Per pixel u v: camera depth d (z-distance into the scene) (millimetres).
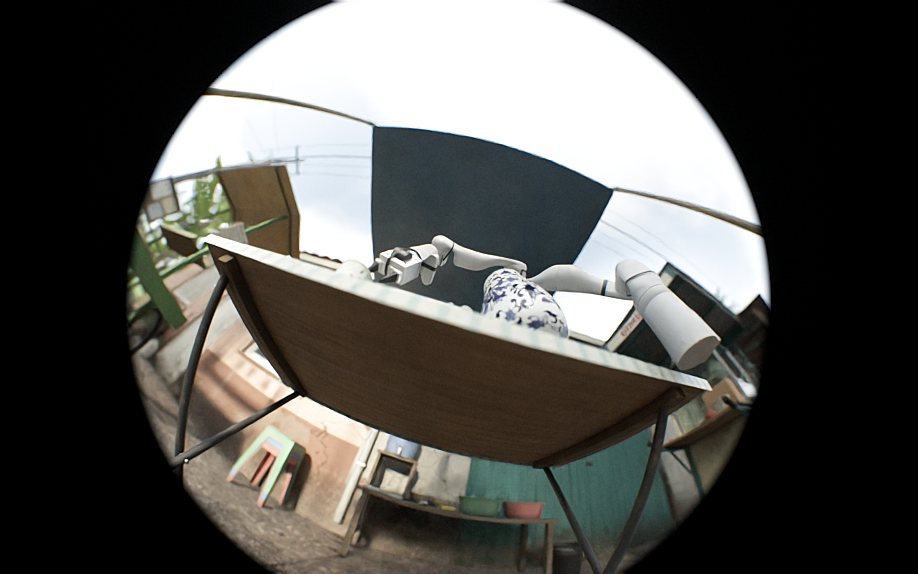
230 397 1261
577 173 1110
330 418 1526
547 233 1449
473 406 350
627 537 143
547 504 1249
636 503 173
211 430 948
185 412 174
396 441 1297
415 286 2124
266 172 1175
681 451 1490
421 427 488
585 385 257
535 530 1051
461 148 1193
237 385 1383
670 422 1929
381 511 1031
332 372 407
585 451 383
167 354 1193
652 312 296
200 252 759
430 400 369
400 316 246
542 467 519
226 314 2043
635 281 358
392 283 2225
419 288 2126
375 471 1143
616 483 1345
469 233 1571
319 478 1091
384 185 1493
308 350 375
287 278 256
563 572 551
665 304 268
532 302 373
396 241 1818
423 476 1332
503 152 1154
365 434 1509
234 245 252
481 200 1393
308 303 277
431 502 1165
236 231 998
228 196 1423
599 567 149
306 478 1052
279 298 292
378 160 1372
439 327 243
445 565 768
